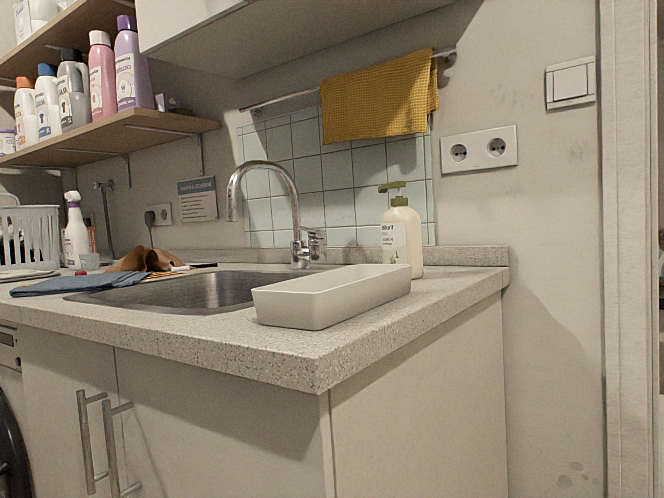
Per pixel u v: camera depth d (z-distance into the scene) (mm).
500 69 906
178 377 586
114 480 640
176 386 591
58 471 871
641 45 758
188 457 591
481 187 953
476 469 813
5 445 1012
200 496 584
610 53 781
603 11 781
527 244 909
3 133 1828
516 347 942
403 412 583
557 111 852
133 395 663
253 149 1340
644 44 763
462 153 979
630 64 770
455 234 998
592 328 853
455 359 732
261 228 1354
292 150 1249
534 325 916
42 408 888
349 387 482
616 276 810
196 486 587
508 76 898
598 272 838
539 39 858
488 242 955
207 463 567
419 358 622
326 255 1089
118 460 713
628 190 790
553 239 879
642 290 793
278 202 1301
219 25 981
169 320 605
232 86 1378
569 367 885
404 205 841
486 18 912
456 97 965
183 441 595
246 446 516
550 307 894
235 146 1397
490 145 942
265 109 1305
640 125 770
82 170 2016
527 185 897
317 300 487
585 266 850
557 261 878
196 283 1134
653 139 860
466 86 950
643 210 780
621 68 778
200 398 561
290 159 1256
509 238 929
